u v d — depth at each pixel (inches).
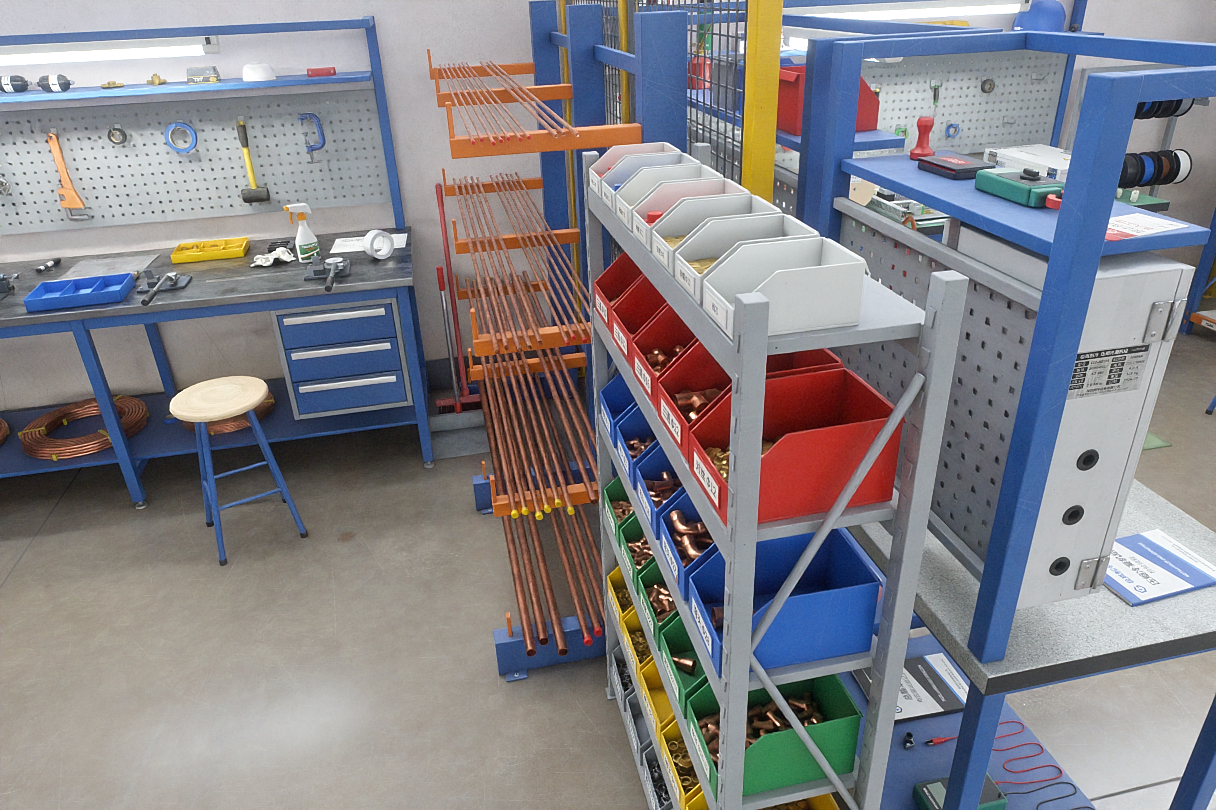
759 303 33.76
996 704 52.24
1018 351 44.89
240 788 81.08
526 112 141.10
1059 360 41.20
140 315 114.13
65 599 107.67
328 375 123.74
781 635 44.92
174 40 111.07
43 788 81.90
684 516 55.50
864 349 61.67
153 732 87.65
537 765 82.22
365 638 99.19
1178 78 36.02
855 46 57.10
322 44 130.11
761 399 35.82
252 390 110.81
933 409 38.08
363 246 126.40
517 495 84.82
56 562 114.85
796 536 49.64
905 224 58.34
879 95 150.93
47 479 134.92
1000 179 48.42
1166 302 41.35
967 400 49.97
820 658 46.31
